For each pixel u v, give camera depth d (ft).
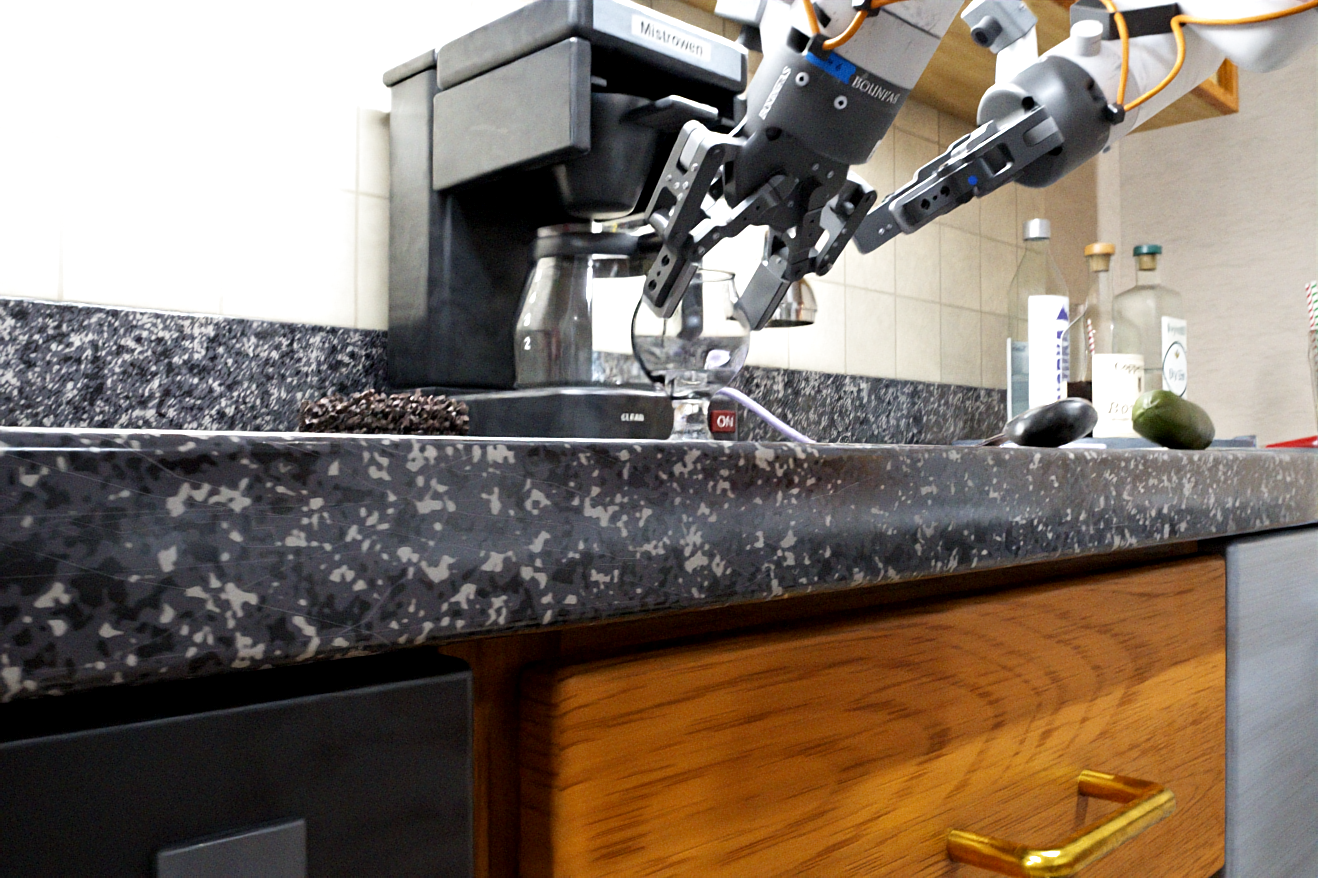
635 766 0.842
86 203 2.394
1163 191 6.180
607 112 2.464
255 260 2.668
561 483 0.705
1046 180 2.359
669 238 1.870
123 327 2.411
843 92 1.776
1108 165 6.253
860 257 4.453
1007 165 2.162
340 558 0.596
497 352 2.761
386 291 2.924
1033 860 1.095
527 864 0.816
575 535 0.713
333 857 0.653
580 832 0.802
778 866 0.961
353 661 0.713
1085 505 1.245
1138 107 2.351
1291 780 2.062
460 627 0.650
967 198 2.179
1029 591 1.304
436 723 0.705
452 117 2.563
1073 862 1.101
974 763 1.199
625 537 0.744
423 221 2.672
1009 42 2.368
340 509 0.596
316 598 0.585
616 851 0.827
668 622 0.966
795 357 4.146
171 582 0.531
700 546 0.796
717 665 0.908
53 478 0.495
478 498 0.660
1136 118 2.374
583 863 0.803
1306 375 5.652
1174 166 6.137
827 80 1.772
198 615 0.541
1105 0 2.298
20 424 2.261
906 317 4.684
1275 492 1.742
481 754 0.824
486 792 0.827
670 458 0.775
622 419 2.334
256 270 2.670
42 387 2.292
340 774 0.657
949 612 1.168
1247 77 5.865
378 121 2.911
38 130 2.325
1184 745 1.637
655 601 0.763
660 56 2.434
